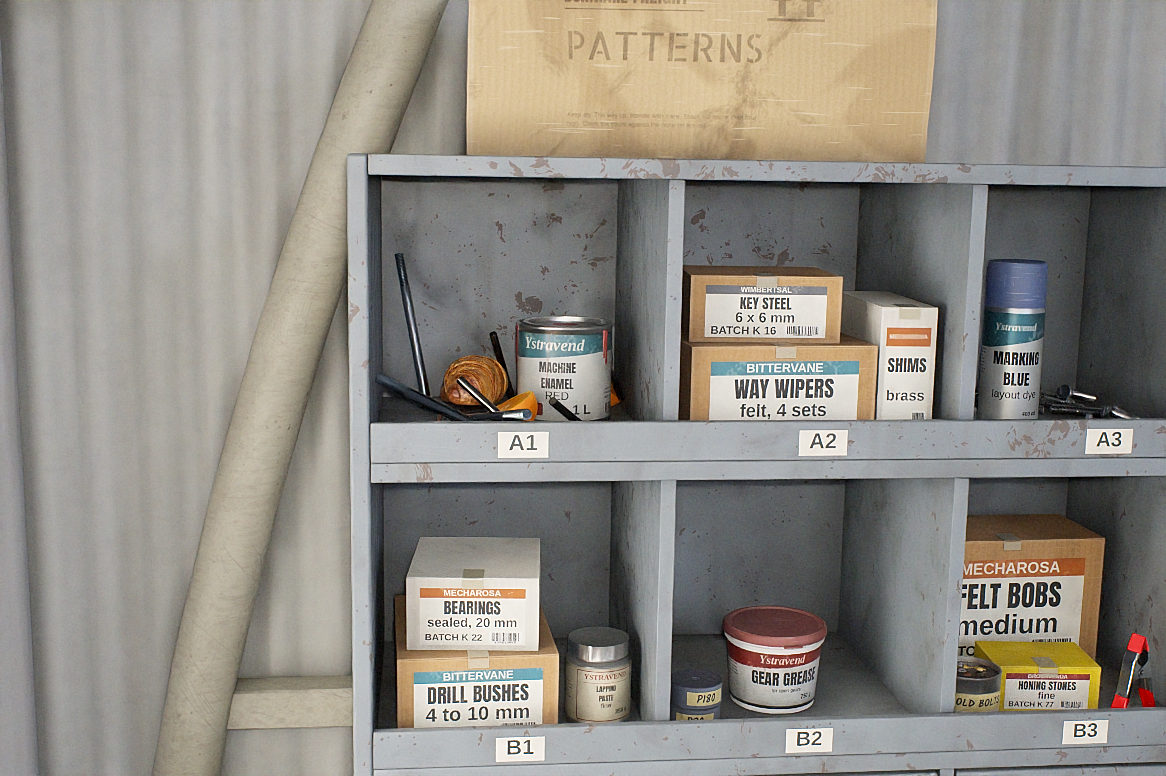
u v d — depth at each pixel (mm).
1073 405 1716
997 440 1439
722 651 1787
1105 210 1769
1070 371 1846
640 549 1560
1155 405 1649
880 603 1696
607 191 1739
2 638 1771
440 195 1717
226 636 1826
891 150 1402
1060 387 1753
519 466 1388
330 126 1744
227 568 1806
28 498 1865
